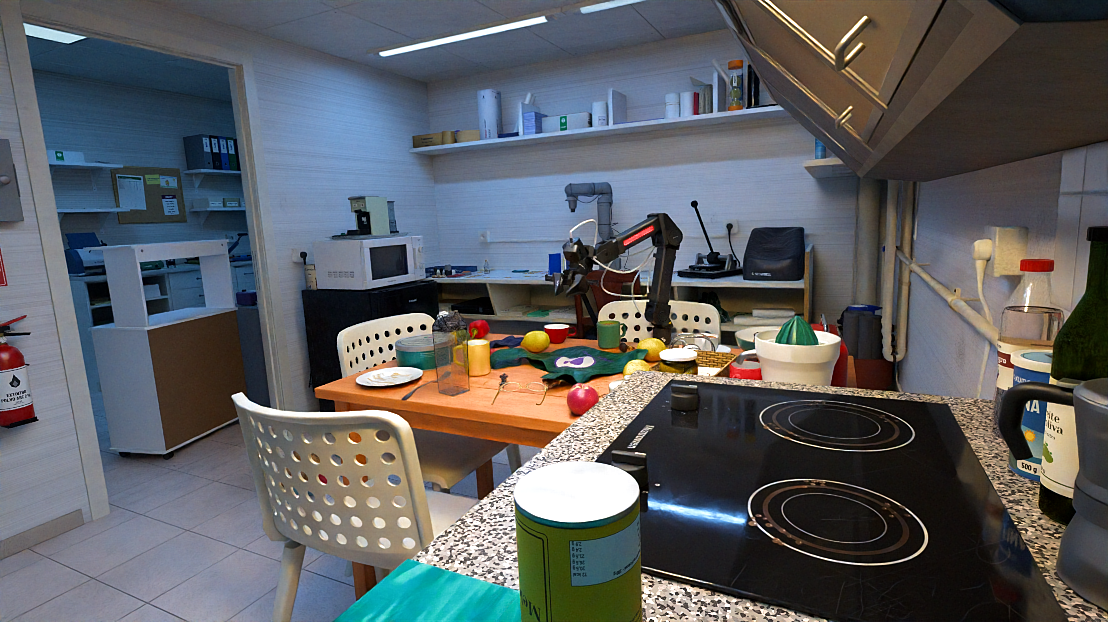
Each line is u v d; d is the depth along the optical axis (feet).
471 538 1.776
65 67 14.357
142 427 9.812
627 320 7.318
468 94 13.631
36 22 7.314
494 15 9.607
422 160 14.048
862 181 9.999
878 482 1.974
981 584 1.432
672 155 11.727
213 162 17.653
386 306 9.764
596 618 1.169
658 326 6.232
